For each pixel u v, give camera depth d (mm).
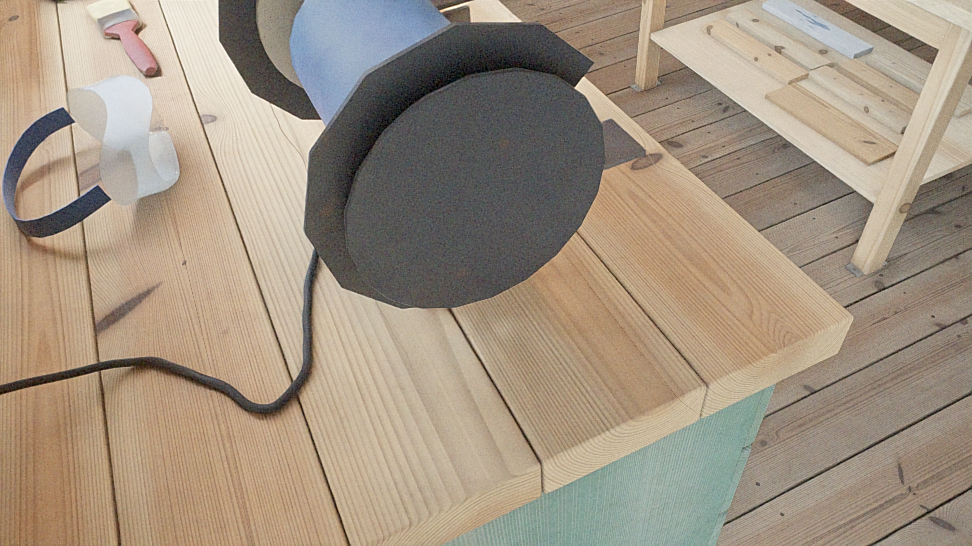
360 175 398
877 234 1633
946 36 1317
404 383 522
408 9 510
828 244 1791
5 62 900
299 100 677
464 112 401
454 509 457
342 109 393
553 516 556
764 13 2195
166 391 533
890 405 1472
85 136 773
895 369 1529
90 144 762
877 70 1943
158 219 669
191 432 507
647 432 506
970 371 1513
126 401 529
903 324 1608
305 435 498
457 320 562
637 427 494
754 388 537
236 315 579
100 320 587
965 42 1289
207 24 931
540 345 536
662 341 530
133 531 459
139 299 600
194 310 587
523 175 452
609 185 655
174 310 588
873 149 1701
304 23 549
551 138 442
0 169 743
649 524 661
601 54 2480
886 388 1500
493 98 404
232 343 560
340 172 418
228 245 637
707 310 547
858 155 1692
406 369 530
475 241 471
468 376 522
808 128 1793
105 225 669
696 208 625
